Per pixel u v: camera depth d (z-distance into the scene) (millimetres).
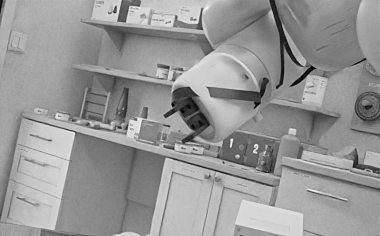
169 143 3519
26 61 3733
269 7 633
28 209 3594
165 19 3598
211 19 628
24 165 3667
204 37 3414
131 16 3764
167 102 3750
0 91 3628
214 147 3473
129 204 3838
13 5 3582
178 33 3480
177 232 2907
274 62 613
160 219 2971
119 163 3732
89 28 4070
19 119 3765
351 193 2365
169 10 3832
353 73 3037
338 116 3035
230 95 578
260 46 614
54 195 3461
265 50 613
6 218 3699
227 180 2763
